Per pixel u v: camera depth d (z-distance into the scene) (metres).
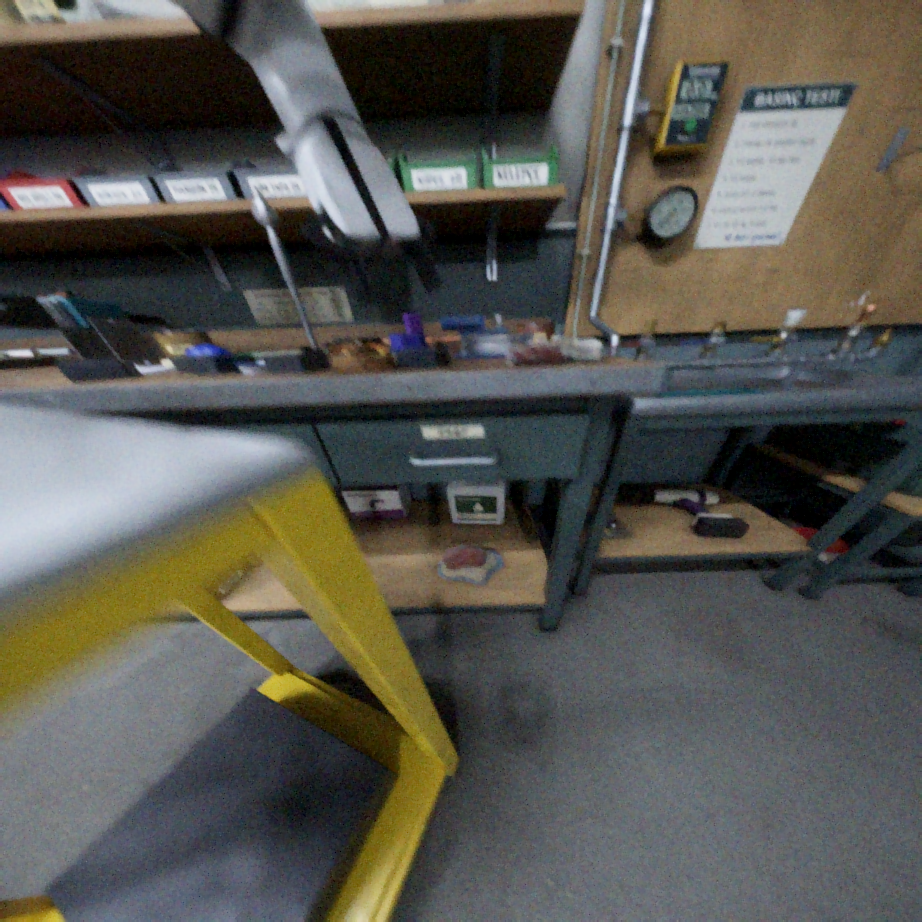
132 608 0.082
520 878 0.458
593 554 0.815
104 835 0.377
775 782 0.543
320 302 0.793
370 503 1.061
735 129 0.584
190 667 0.776
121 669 0.778
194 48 0.438
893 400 0.537
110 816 0.534
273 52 0.254
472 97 0.548
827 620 0.834
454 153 0.627
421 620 0.880
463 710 0.665
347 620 0.166
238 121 0.585
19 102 0.521
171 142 0.613
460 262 0.745
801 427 1.055
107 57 0.446
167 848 0.365
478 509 0.998
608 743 0.603
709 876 0.453
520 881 0.455
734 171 0.620
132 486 0.091
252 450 0.117
